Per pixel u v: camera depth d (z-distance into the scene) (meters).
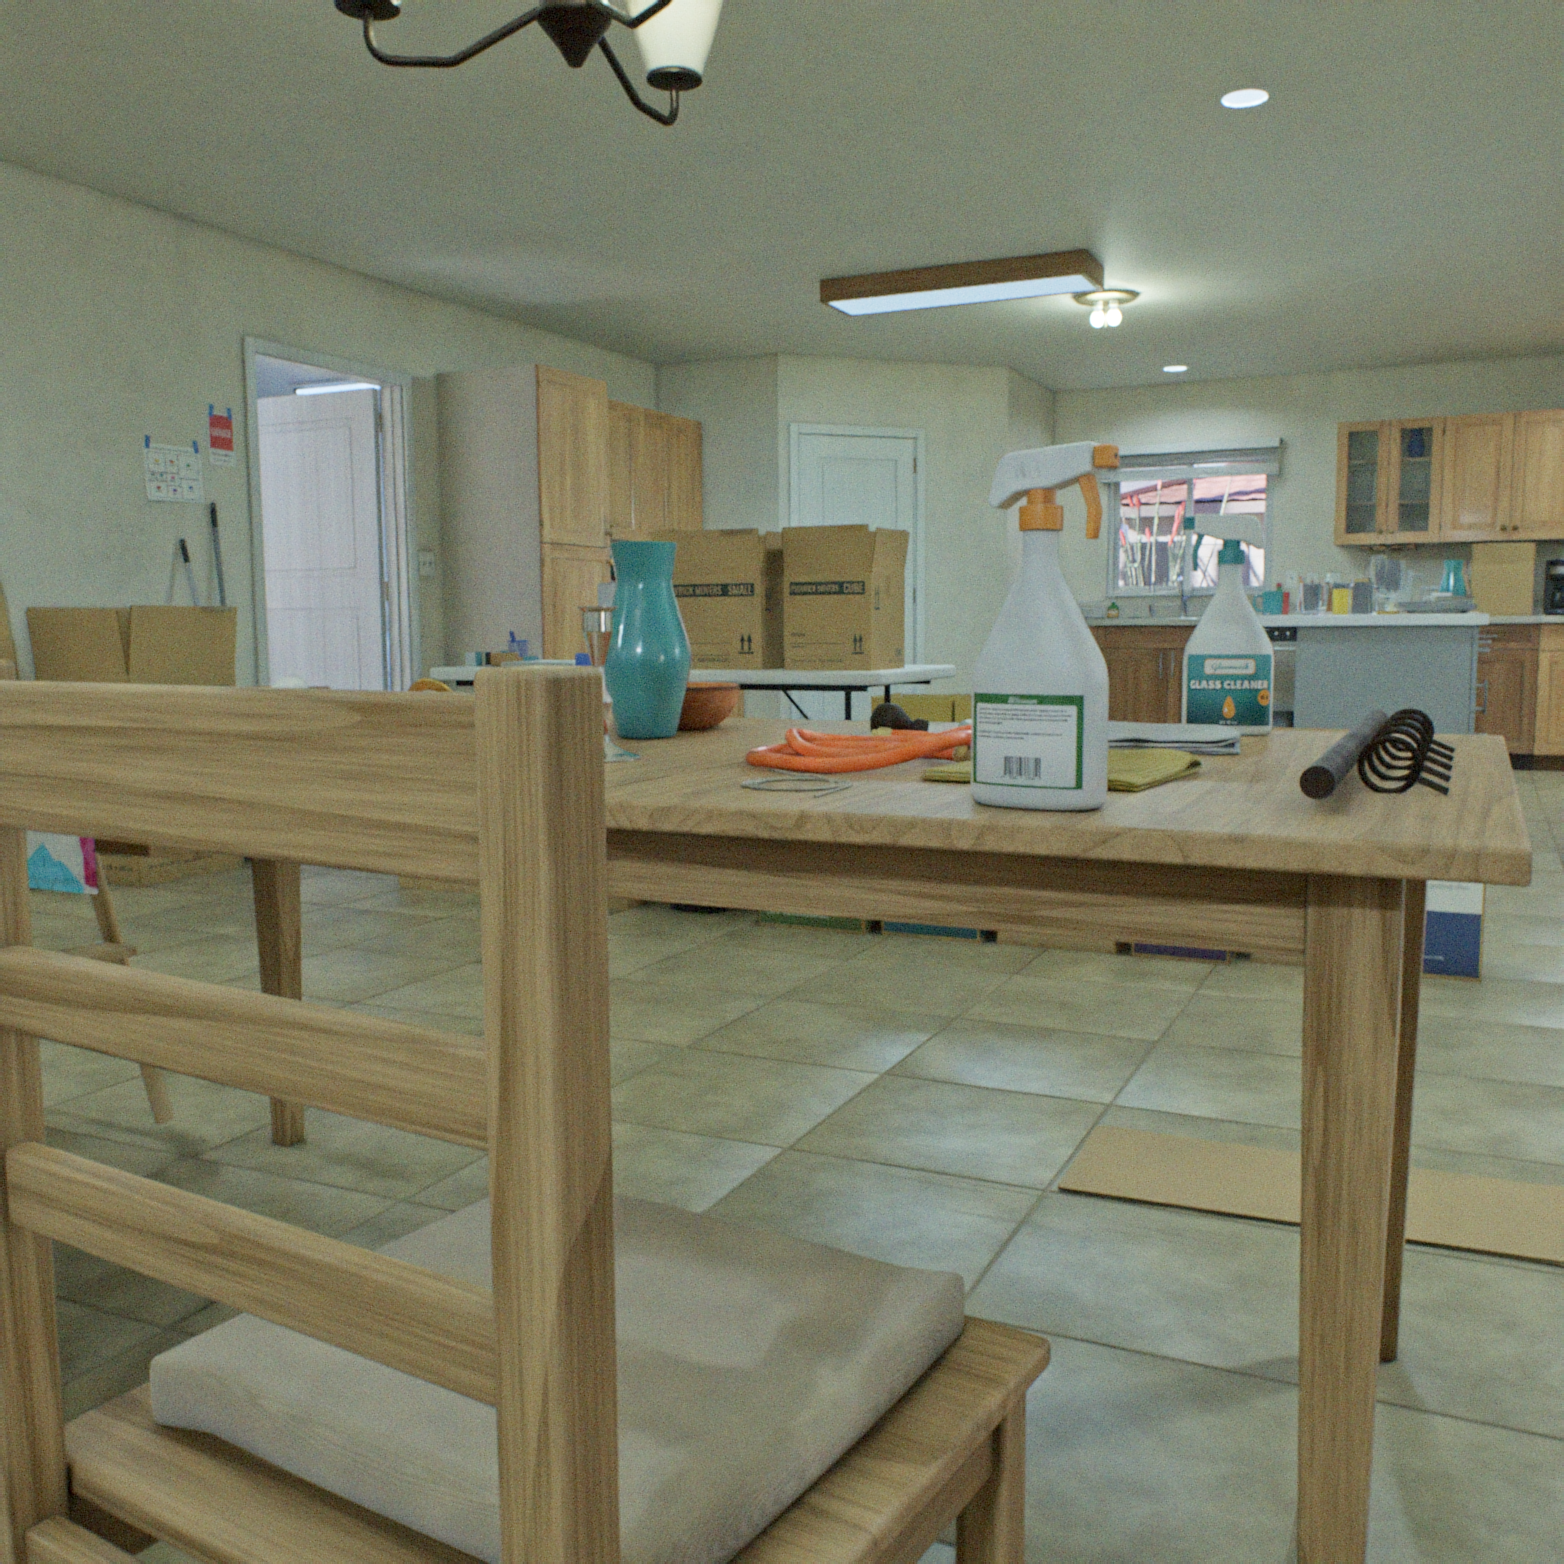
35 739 0.665
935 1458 0.758
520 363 7.715
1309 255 6.399
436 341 7.091
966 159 5.043
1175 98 4.469
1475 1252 2.058
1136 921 1.078
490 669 0.499
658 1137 2.542
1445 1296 1.925
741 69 4.212
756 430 8.726
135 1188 0.662
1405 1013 1.704
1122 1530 1.434
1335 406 9.355
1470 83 4.360
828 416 8.762
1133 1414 1.644
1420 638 5.108
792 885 1.197
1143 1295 1.934
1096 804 1.071
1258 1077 2.855
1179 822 1.011
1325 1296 1.040
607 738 1.511
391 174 5.168
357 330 6.592
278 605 7.305
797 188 5.366
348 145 4.854
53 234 5.179
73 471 5.292
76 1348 1.810
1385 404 9.229
